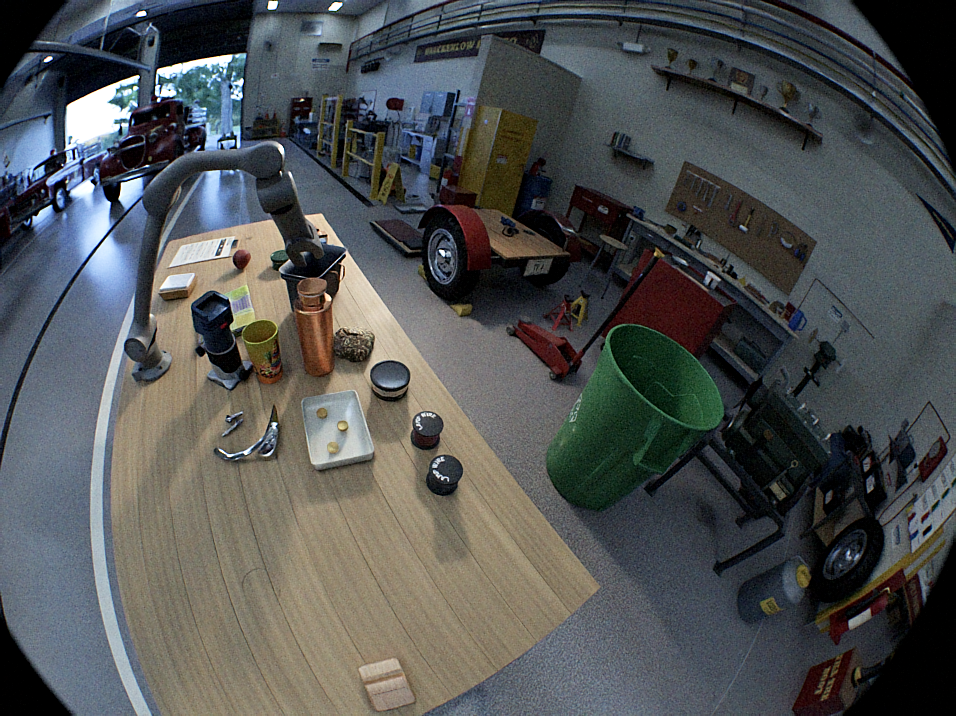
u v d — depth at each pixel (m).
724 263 2.799
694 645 0.865
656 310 2.002
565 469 1.452
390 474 0.564
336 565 0.417
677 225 3.283
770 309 2.205
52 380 1.036
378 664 0.300
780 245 2.213
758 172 2.156
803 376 2.255
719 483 1.697
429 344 2.206
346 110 10.167
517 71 3.088
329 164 6.368
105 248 2.390
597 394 1.243
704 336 1.712
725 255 2.862
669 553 1.296
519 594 0.433
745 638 0.815
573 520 1.417
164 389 0.551
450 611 0.397
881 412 1.254
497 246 2.375
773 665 0.582
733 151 2.311
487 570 0.460
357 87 10.162
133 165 3.447
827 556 0.921
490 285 3.025
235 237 1.139
